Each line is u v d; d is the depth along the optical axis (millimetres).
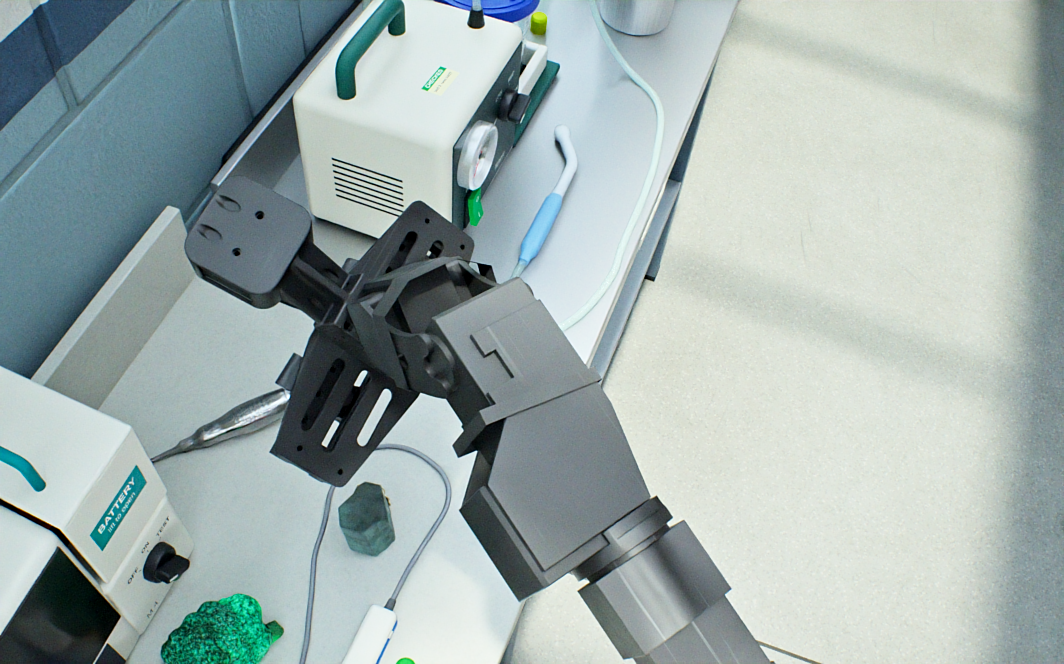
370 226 1018
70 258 825
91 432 643
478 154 925
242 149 990
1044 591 1751
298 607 805
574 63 1239
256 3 973
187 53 889
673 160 1153
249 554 829
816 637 1683
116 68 797
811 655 1663
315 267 438
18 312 779
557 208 1065
